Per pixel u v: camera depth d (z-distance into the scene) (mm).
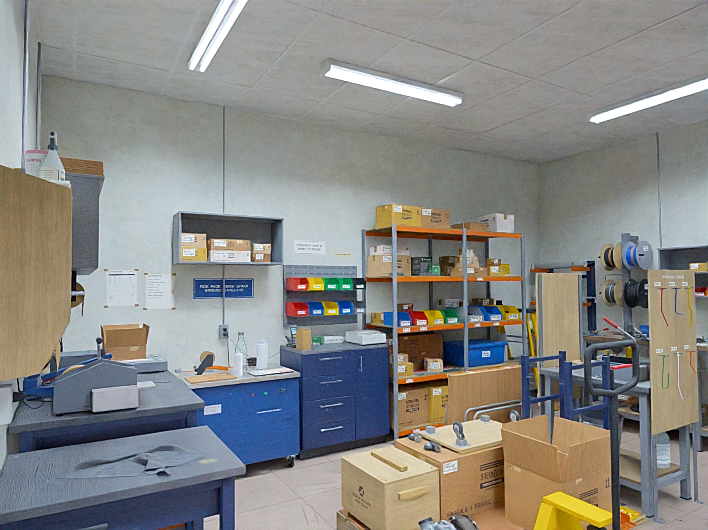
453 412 3473
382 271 4627
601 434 2642
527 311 5219
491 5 2691
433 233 5075
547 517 2149
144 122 3857
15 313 1471
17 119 2102
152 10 2712
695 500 3132
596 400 5477
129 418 2104
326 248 4652
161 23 2848
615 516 1957
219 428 3476
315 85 3757
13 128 1972
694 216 4667
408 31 2964
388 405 4345
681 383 3066
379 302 4941
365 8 2713
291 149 4500
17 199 1484
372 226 4929
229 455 1809
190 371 3885
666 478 3068
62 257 1539
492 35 3018
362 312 4582
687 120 4619
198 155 4065
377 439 4344
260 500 3214
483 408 3613
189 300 3988
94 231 2047
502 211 5899
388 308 4995
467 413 3530
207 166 4100
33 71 2843
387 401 4341
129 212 3779
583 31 2974
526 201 6127
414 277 4484
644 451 2950
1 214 1462
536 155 5847
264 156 4363
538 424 2859
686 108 4300
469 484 2721
